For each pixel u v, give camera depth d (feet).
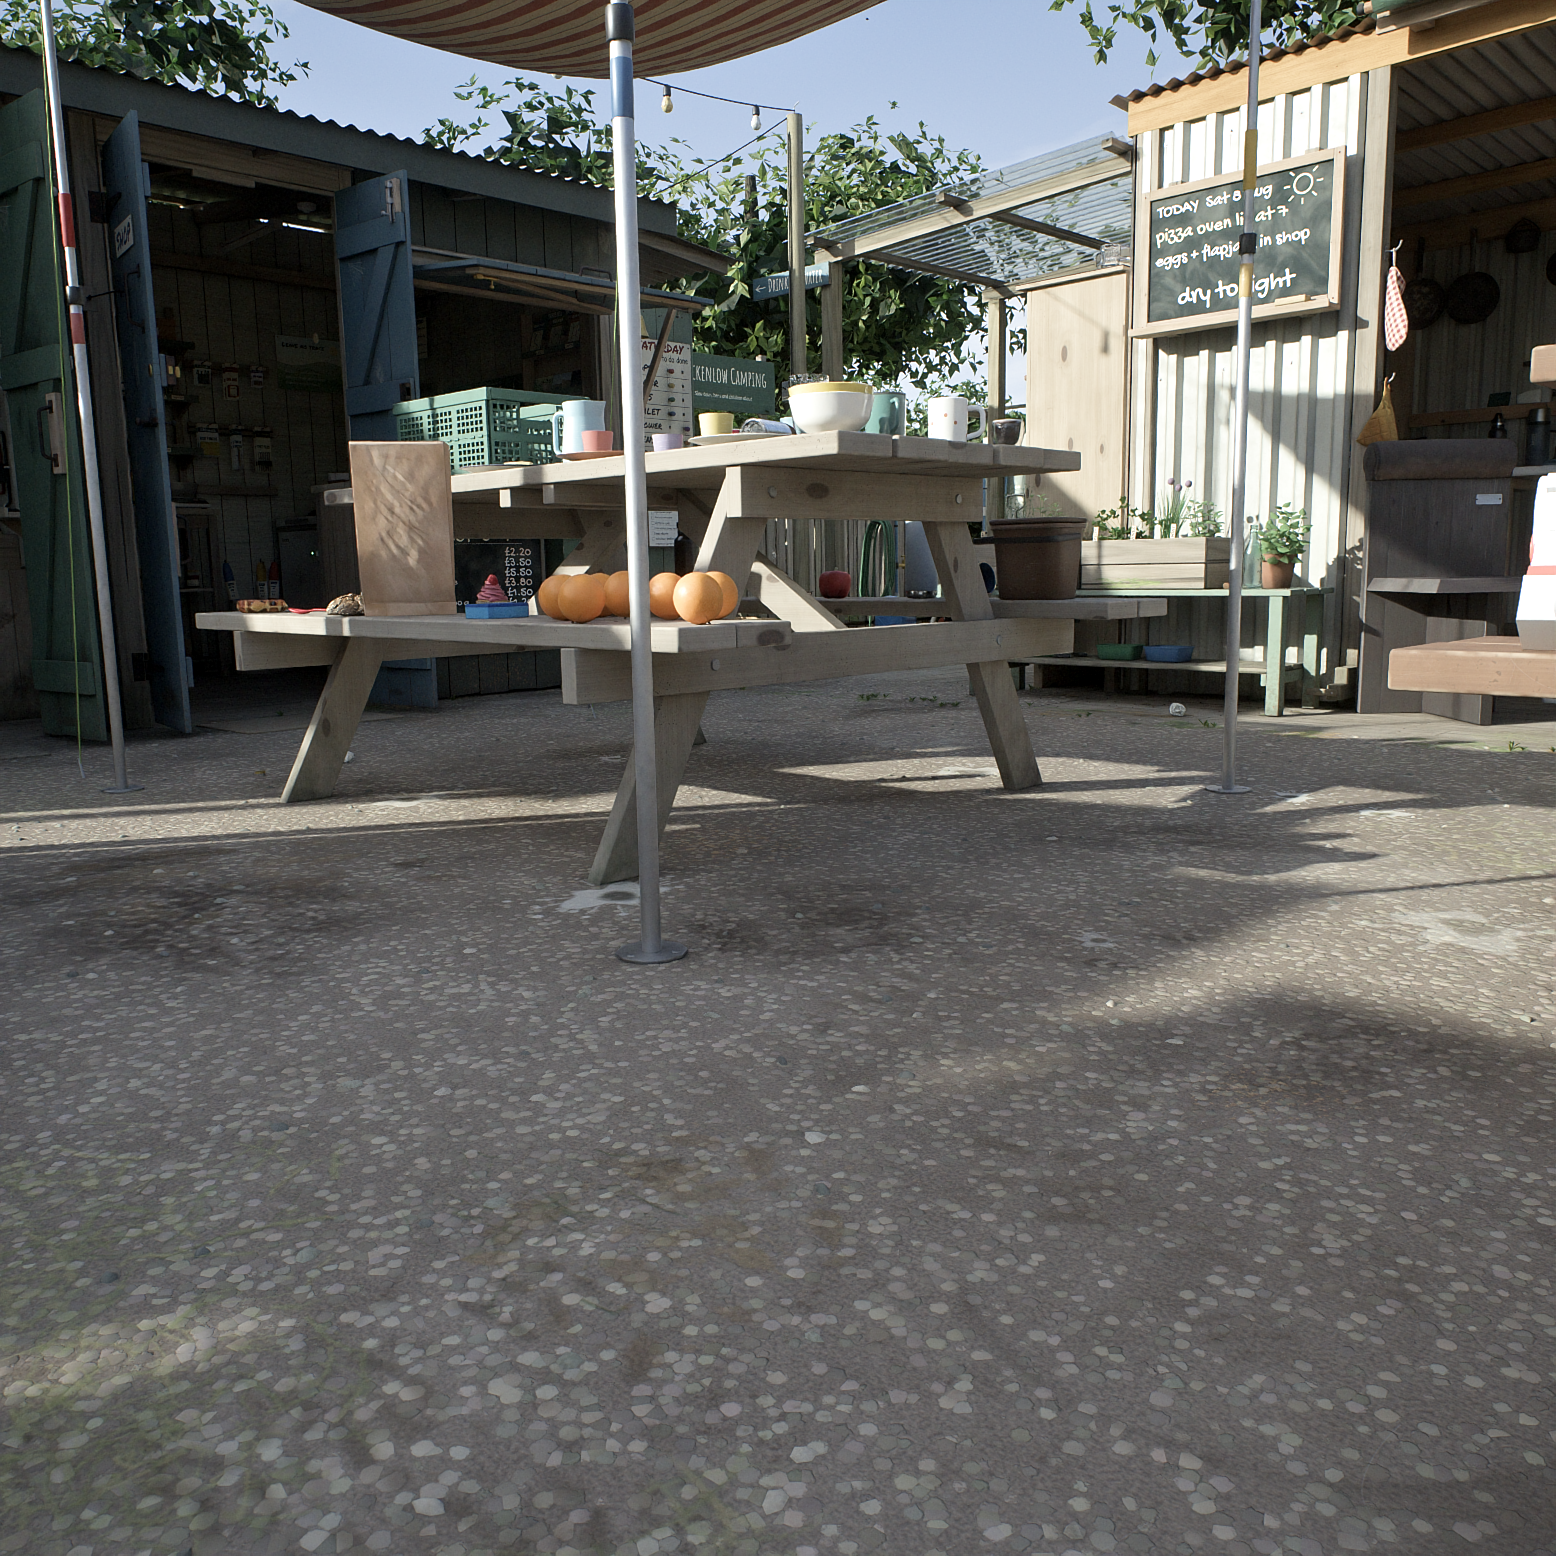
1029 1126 3.994
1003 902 6.635
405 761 12.029
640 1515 2.382
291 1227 3.459
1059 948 5.827
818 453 6.931
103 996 5.407
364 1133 4.033
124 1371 2.844
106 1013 5.194
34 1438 2.627
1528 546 20.672
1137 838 8.103
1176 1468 2.479
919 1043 4.703
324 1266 3.261
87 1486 2.485
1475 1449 2.516
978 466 7.945
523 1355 2.875
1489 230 20.246
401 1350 2.902
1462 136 16.391
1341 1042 4.636
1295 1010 4.973
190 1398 2.746
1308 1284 3.097
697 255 20.330
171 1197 3.640
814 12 10.002
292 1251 3.336
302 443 24.606
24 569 16.184
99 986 5.541
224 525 23.730
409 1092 4.345
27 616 16.258
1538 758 10.960
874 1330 2.944
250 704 17.712
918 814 9.014
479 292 17.073
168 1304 3.103
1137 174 15.881
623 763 11.650
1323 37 14.160
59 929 6.458
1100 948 5.816
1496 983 5.242
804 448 6.997
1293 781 10.060
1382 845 7.778
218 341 23.343
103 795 10.448
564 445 10.145
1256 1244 3.282
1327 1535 2.302
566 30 10.014
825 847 8.012
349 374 16.297
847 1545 2.299
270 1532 2.357
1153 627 16.545
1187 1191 3.564
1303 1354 2.826
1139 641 16.626
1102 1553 2.270
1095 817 8.792
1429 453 13.747
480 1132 4.025
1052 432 17.274
